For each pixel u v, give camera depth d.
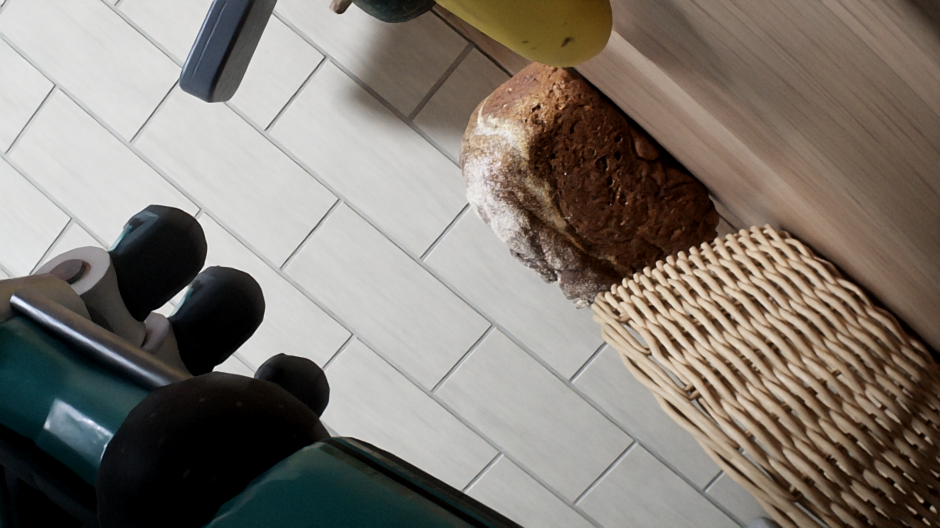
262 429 0.052
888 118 0.131
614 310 0.467
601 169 0.535
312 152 0.726
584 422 0.723
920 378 0.318
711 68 0.212
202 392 0.054
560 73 0.533
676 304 0.371
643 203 0.542
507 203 0.531
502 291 0.720
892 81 0.115
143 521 0.050
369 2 0.477
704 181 0.528
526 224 0.533
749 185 0.363
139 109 0.739
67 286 0.071
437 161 0.716
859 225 0.234
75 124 0.746
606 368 0.717
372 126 0.719
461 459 0.738
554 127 0.525
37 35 0.743
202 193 0.740
